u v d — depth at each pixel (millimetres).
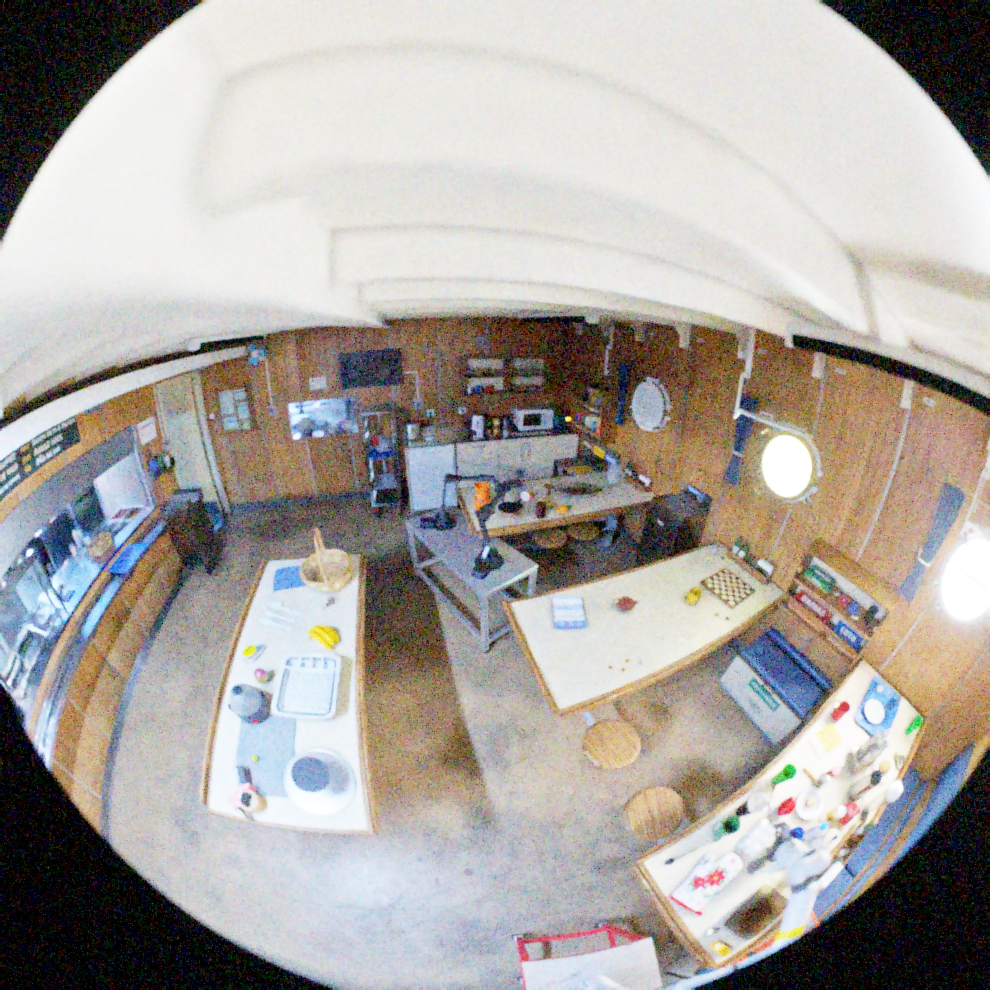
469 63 134
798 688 1272
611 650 1505
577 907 568
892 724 534
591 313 1830
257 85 86
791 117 118
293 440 3824
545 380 4534
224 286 136
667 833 735
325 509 4073
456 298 1304
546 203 541
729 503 2264
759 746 1290
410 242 671
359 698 1182
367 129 144
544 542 2897
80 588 890
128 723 762
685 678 1966
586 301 1473
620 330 3348
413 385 4095
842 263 335
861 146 88
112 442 1497
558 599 1837
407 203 520
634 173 210
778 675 1412
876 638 987
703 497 2514
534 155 186
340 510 4078
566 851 924
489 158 180
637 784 1276
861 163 113
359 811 689
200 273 107
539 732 1681
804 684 1281
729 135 199
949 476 648
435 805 1180
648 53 112
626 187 214
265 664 1217
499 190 230
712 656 2110
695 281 933
